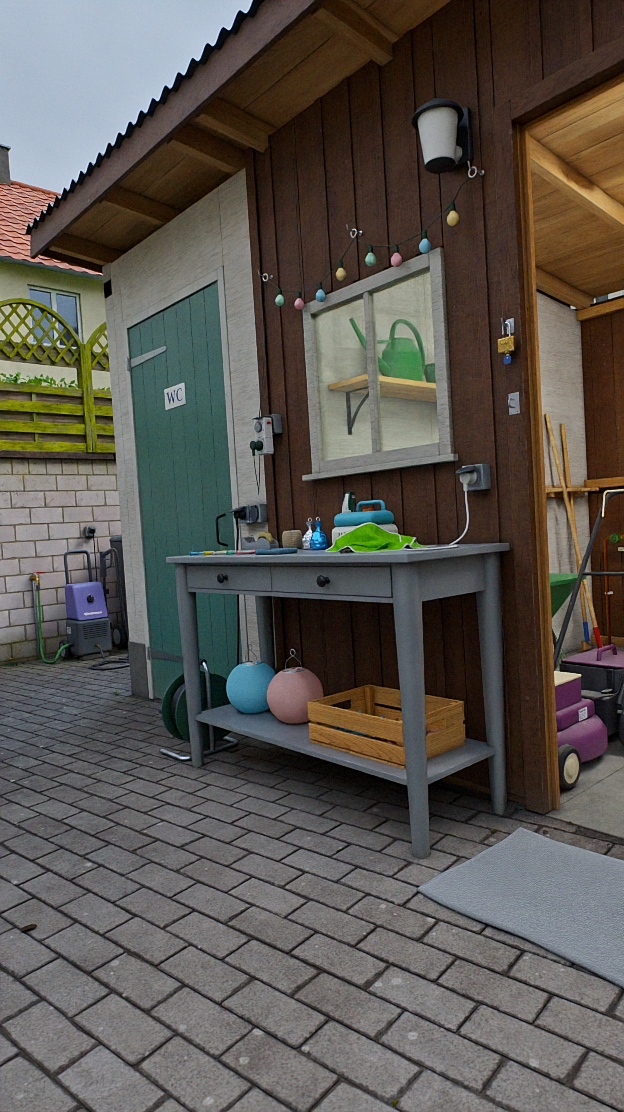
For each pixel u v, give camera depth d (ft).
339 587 6.525
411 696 5.912
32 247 12.084
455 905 5.197
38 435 17.837
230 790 7.866
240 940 4.959
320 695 7.999
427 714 6.538
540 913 5.042
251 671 8.474
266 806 7.330
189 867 6.095
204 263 10.232
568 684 7.980
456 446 7.175
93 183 10.245
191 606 8.599
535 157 9.286
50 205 11.362
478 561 6.597
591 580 15.059
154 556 12.014
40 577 17.515
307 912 5.268
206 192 10.650
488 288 6.762
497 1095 3.506
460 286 6.996
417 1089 3.571
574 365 14.646
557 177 9.677
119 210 10.609
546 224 11.620
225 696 9.399
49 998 4.455
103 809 7.515
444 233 7.092
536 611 6.630
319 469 8.673
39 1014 4.311
